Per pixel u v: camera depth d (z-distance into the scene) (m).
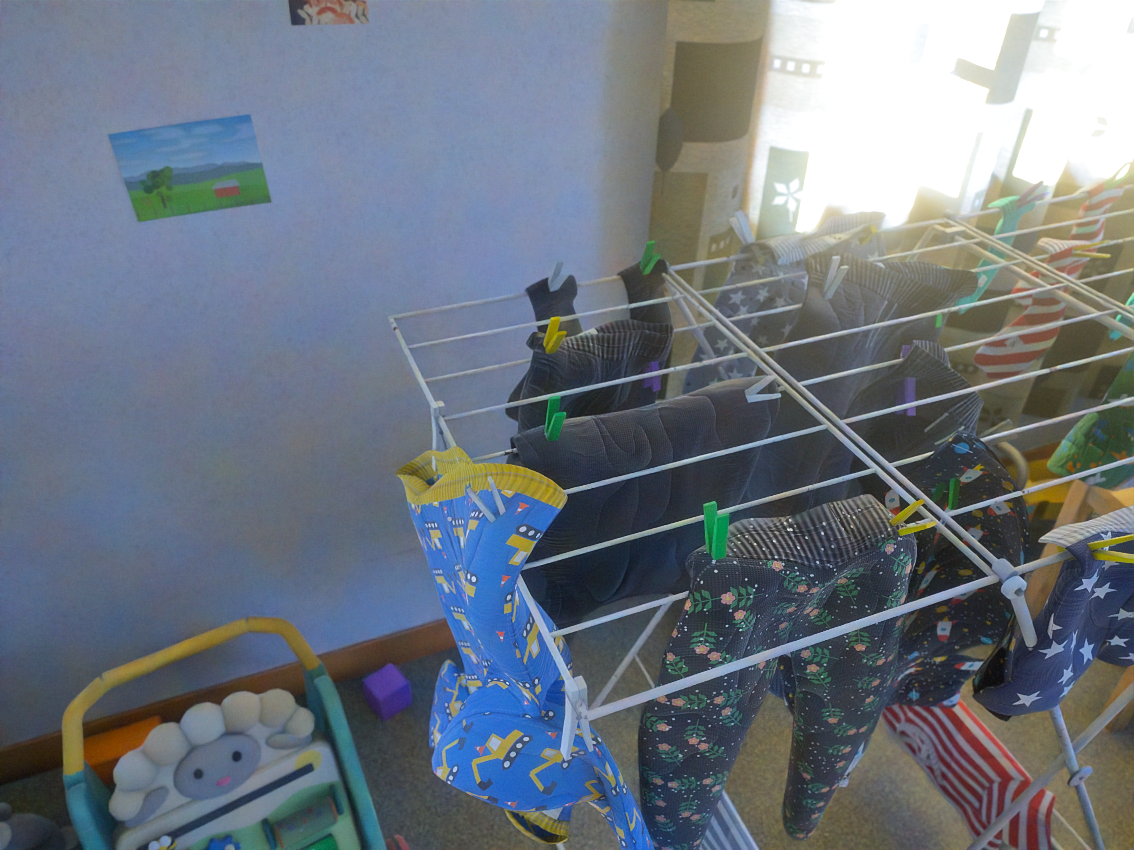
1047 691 0.751
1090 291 1.046
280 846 1.311
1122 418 1.128
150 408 1.350
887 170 1.526
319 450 1.506
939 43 1.408
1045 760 1.688
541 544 0.866
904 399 0.930
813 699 0.776
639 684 1.822
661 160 1.377
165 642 1.609
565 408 0.943
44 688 1.564
